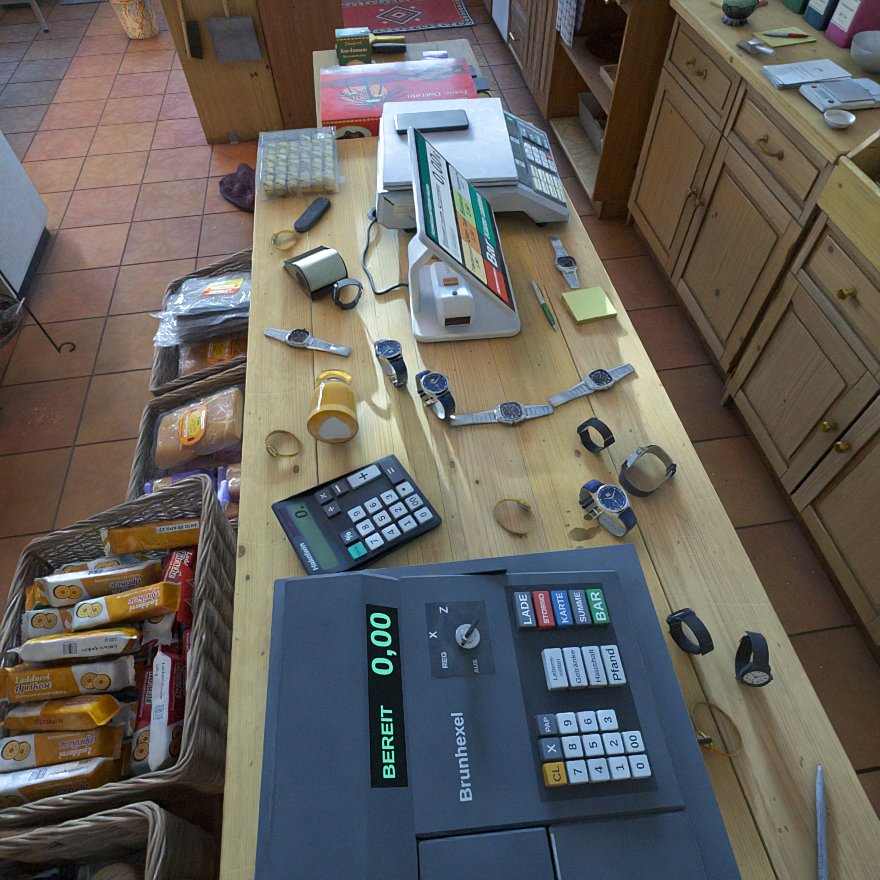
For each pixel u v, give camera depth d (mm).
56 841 816
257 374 1019
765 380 1839
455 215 949
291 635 541
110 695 953
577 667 563
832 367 1558
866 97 1547
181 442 1474
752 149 1804
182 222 2863
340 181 1367
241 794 652
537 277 1156
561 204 1212
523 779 508
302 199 1327
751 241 1857
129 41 4144
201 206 2939
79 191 3038
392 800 477
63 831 778
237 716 699
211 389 1672
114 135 3369
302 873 438
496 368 1017
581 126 3099
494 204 1184
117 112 3529
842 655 1622
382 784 479
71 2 4570
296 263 1106
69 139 3351
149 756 903
